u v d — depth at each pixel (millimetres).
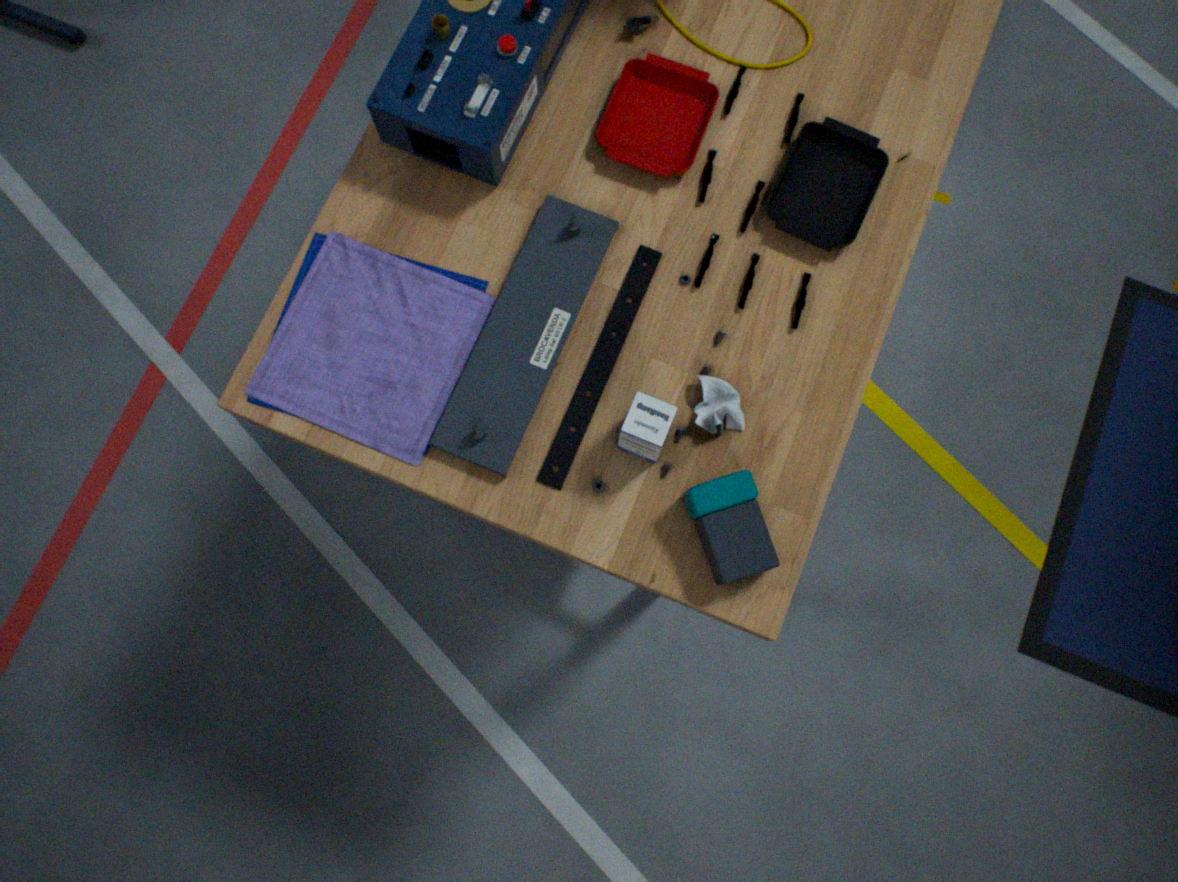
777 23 1040
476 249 965
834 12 1045
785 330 949
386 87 919
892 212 984
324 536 1741
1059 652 1706
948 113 1016
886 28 1041
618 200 982
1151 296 1887
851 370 940
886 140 1006
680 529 896
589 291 956
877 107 1016
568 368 935
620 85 999
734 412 902
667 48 1030
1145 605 1730
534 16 942
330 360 930
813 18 1043
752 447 918
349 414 917
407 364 930
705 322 950
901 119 1013
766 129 1007
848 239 966
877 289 962
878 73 1027
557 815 1626
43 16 1969
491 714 1666
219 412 1797
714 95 1000
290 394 921
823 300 958
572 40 1030
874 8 1048
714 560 846
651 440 830
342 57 1998
